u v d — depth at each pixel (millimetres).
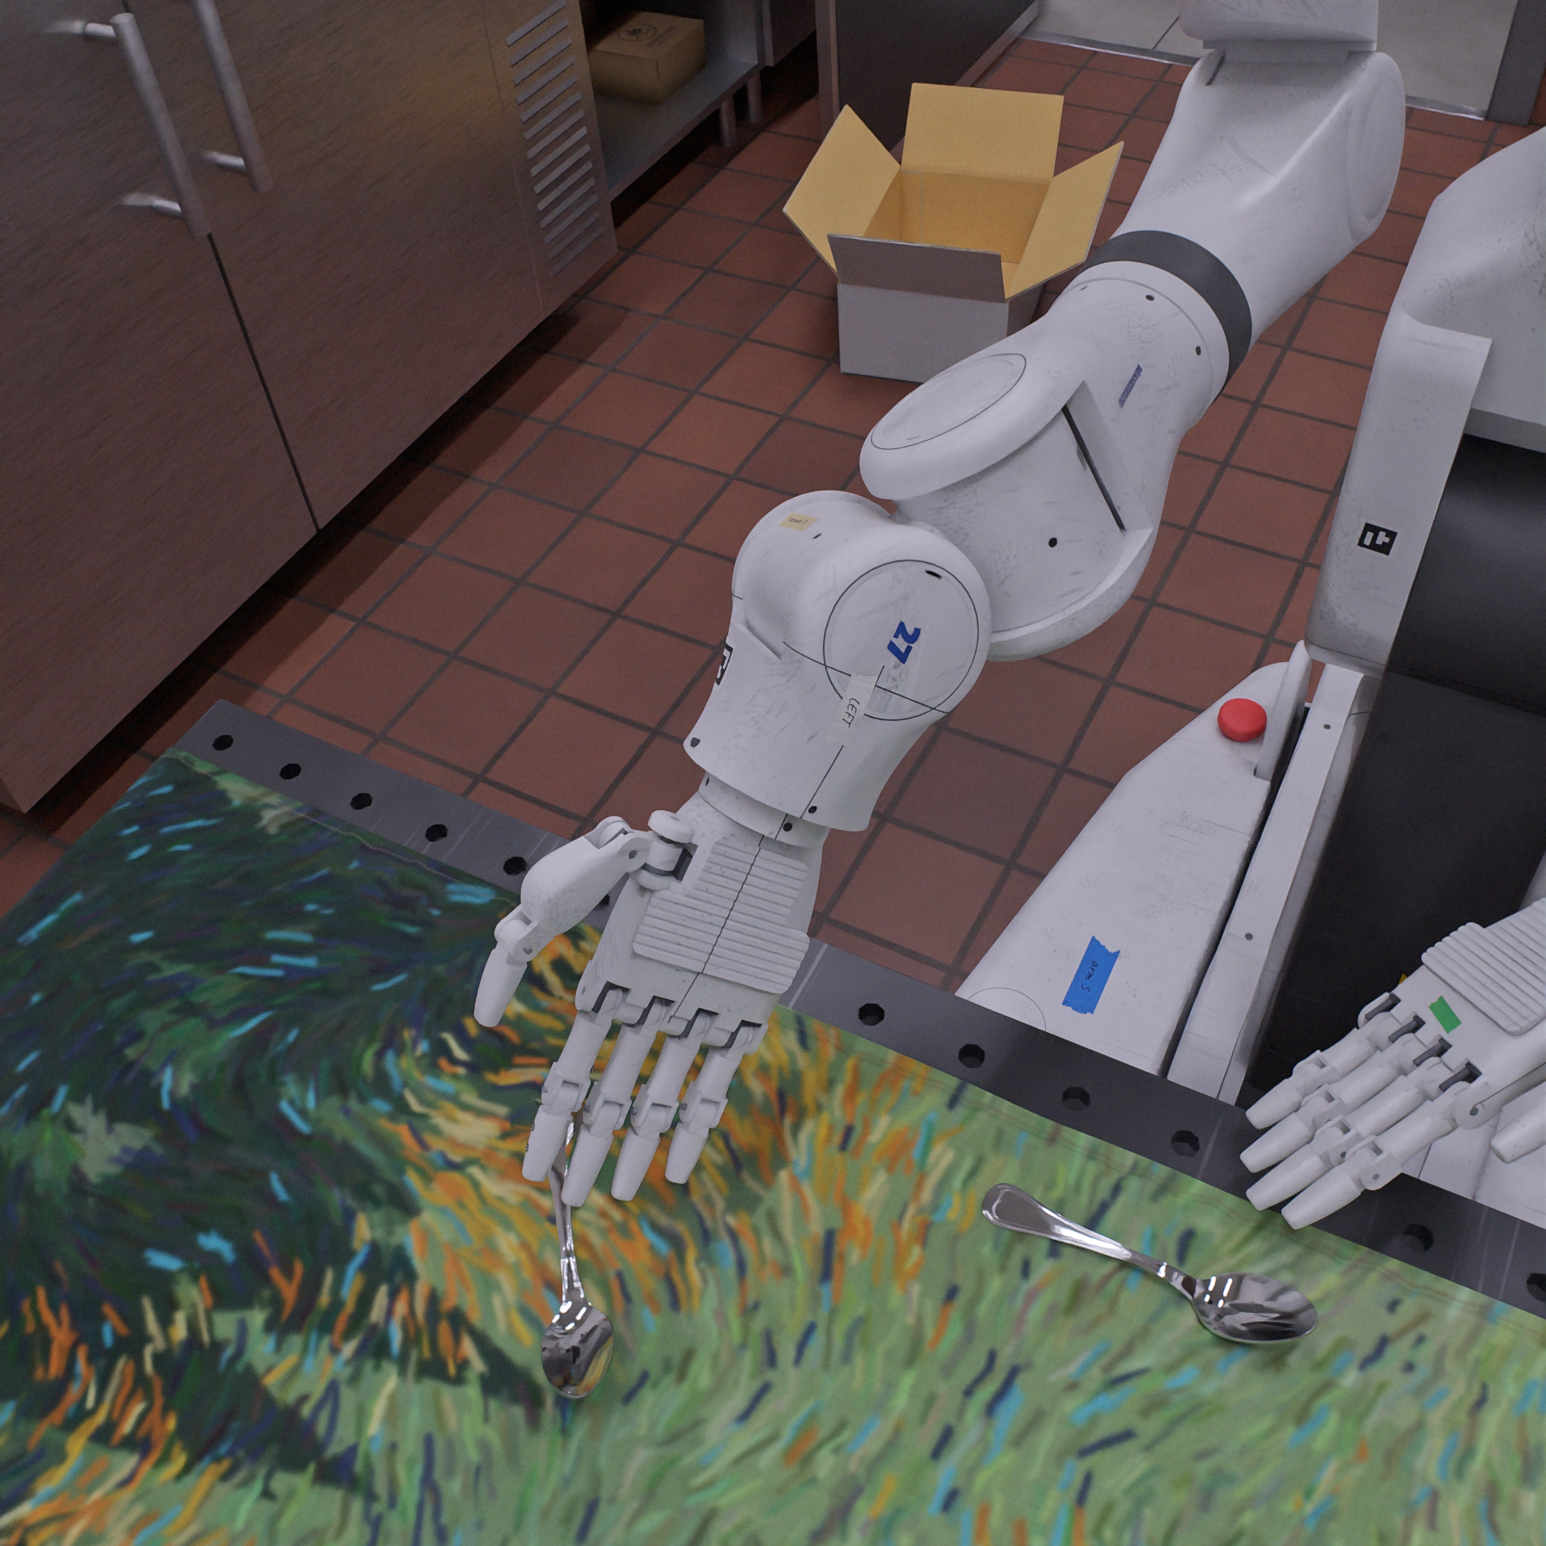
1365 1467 569
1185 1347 605
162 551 1683
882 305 2154
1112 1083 685
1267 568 1935
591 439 2208
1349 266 2374
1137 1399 593
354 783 835
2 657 1535
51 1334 639
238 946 768
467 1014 732
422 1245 656
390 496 2155
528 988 739
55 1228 672
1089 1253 633
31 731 1600
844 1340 614
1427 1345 597
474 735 1841
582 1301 631
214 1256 659
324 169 1705
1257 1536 556
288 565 2073
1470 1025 594
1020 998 1114
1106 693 1814
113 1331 639
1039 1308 620
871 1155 670
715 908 593
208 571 1757
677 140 2509
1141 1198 647
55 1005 751
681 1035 627
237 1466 599
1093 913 1158
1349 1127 603
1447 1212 633
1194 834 1200
